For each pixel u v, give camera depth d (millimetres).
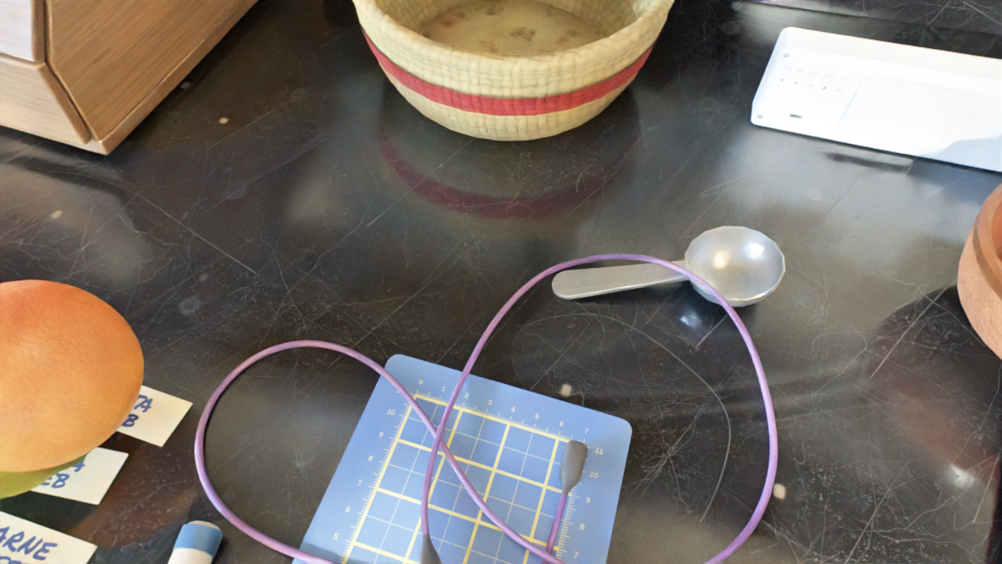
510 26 552
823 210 455
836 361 391
